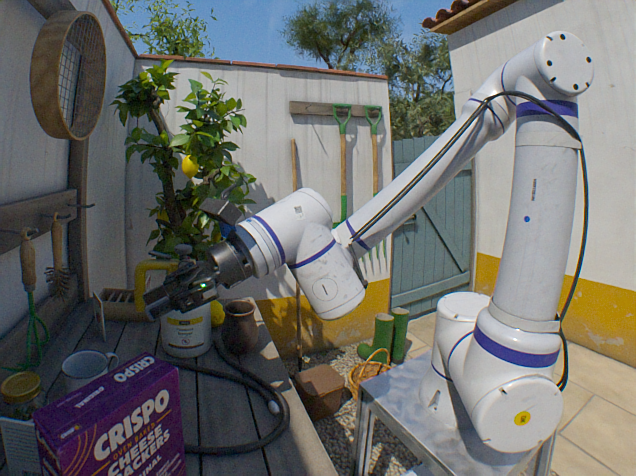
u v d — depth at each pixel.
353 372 1.236
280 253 0.427
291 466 0.266
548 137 0.375
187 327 0.535
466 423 0.395
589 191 1.258
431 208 1.991
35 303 0.494
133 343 0.546
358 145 1.896
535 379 0.274
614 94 1.160
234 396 0.414
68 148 0.766
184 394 0.406
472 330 0.447
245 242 0.418
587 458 0.501
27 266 0.372
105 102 1.119
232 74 1.755
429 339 1.545
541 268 0.334
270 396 0.407
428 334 1.607
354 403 1.071
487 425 0.272
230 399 0.405
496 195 1.955
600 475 0.434
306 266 0.439
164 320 0.543
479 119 0.538
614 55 1.158
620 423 0.565
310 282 0.434
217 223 1.021
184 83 1.666
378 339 1.370
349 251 0.541
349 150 1.871
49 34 0.462
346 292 0.423
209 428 0.331
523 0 1.776
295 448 0.298
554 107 0.376
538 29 1.669
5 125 0.456
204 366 0.499
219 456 0.278
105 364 0.395
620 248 1.018
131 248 1.411
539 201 0.364
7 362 0.324
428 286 1.871
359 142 1.902
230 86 1.738
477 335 0.377
